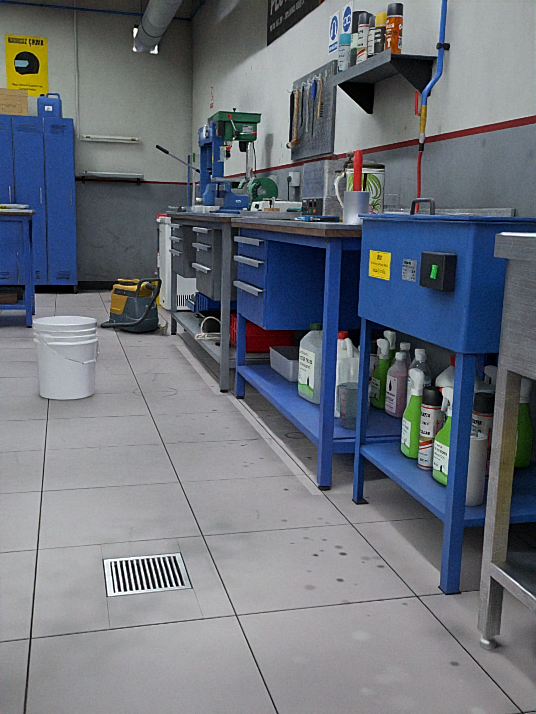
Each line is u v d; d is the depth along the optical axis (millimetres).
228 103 6812
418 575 1996
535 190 2430
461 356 1794
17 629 1697
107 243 8739
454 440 1835
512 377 1554
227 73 6823
